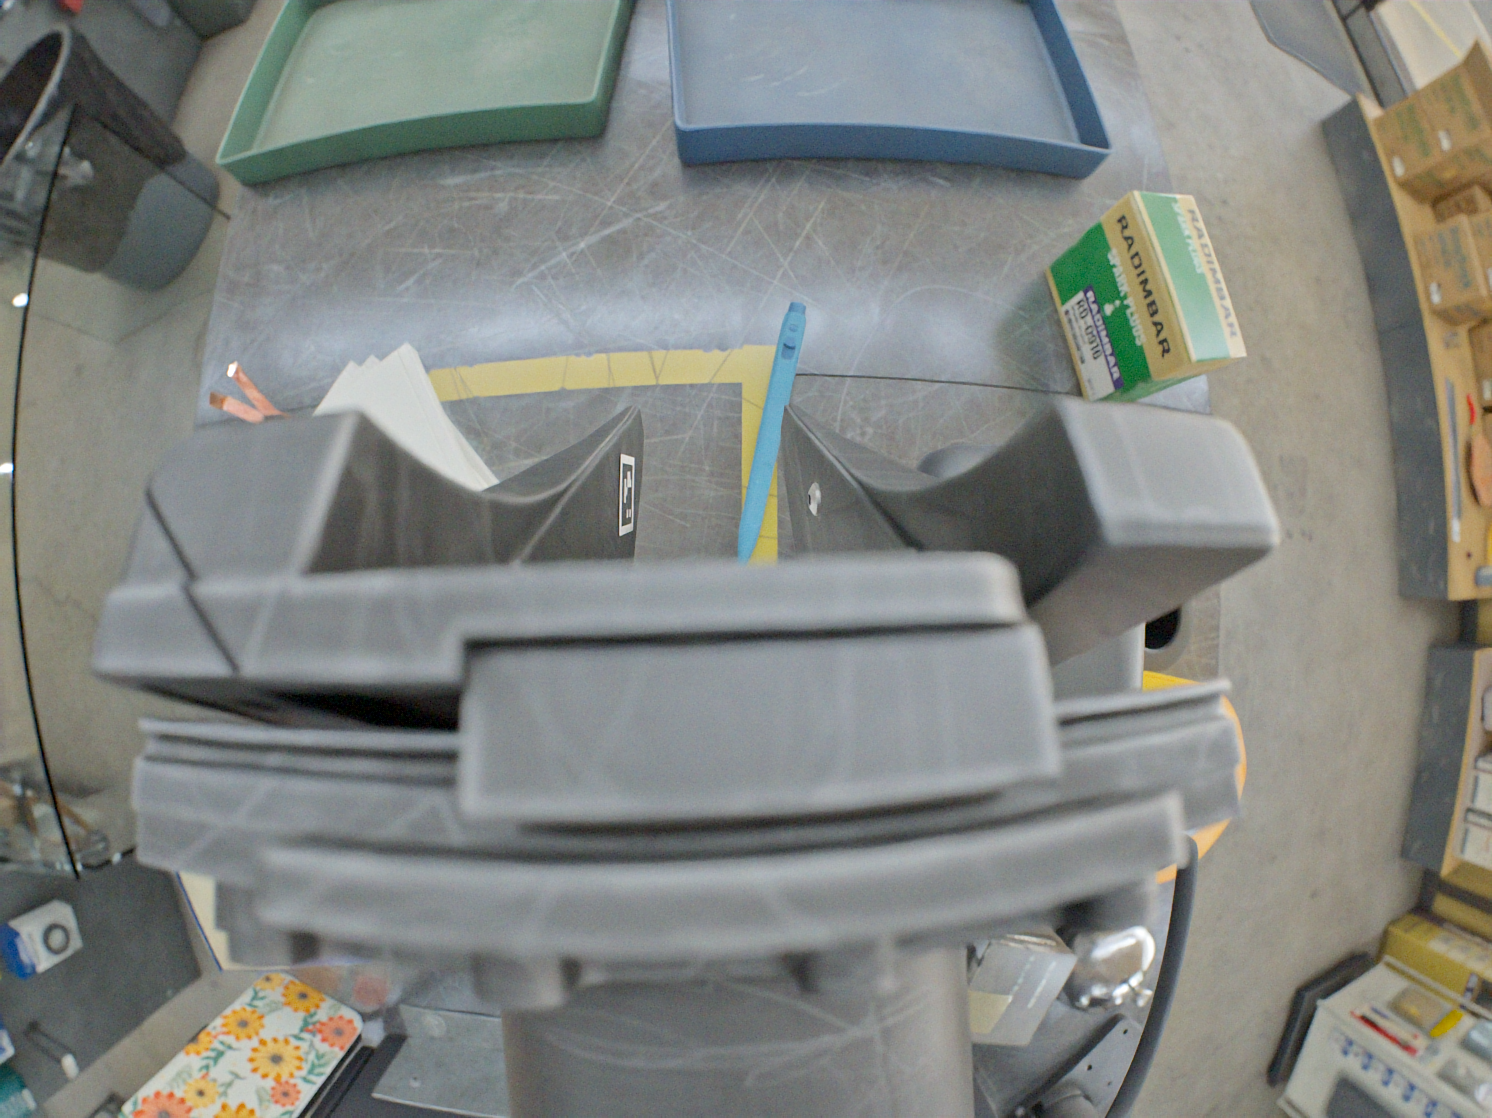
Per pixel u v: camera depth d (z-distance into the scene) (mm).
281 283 268
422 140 264
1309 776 1525
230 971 1163
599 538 96
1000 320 316
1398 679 1583
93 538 1082
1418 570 1474
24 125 501
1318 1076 1331
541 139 284
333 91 260
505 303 287
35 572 1041
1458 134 923
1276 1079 1522
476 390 286
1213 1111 1567
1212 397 1431
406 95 268
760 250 300
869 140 285
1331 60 1525
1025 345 318
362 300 276
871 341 308
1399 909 1667
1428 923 1534
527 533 62
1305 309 1481
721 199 297
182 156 897
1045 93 313
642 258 294
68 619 1071
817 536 110
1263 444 1458
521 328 288
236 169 237
